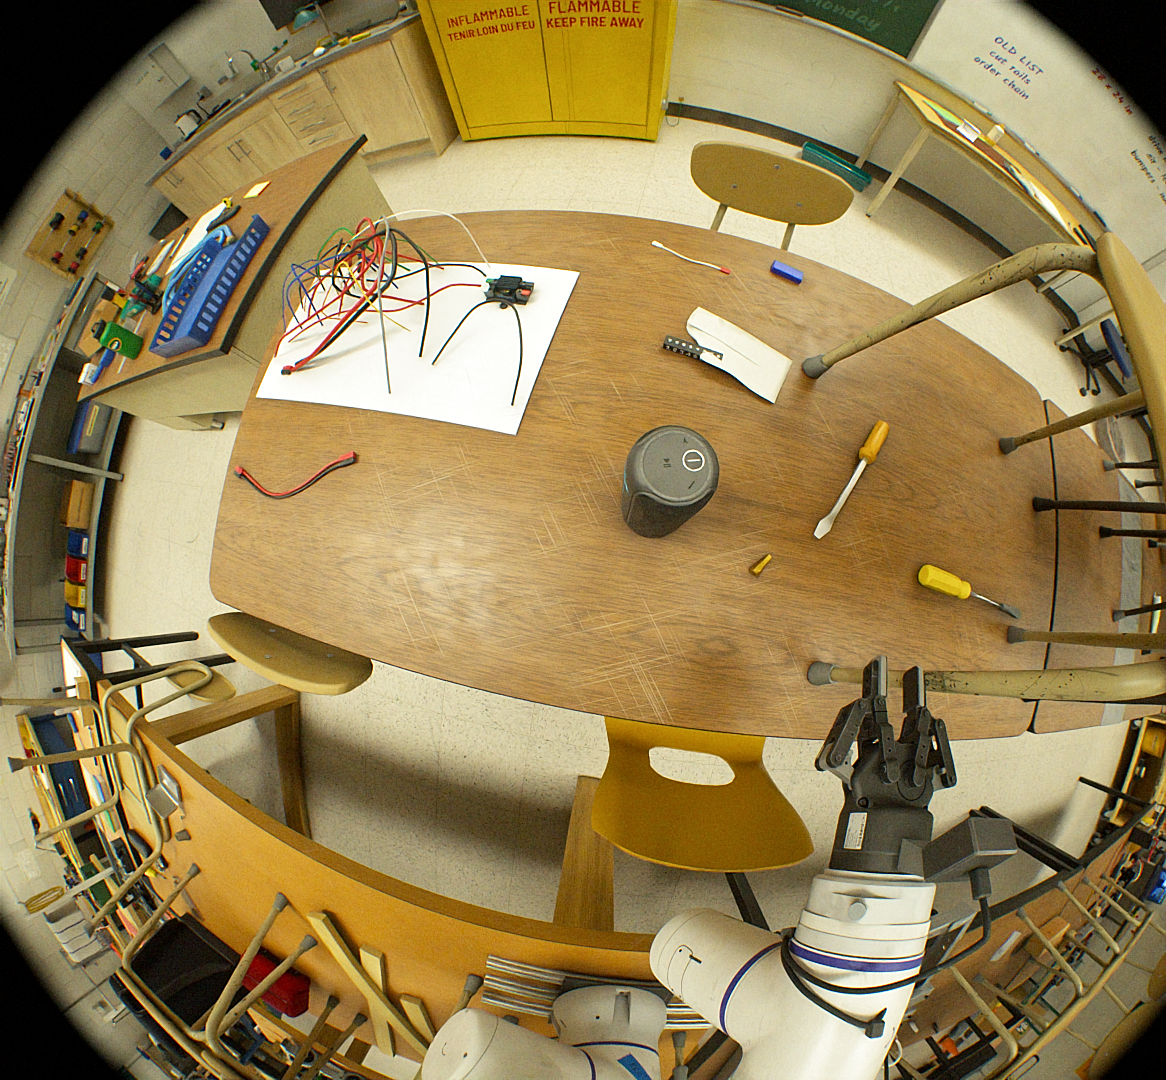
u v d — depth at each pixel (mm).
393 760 1180
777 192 510
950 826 1169
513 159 1241
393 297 416
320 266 467
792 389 460
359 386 456
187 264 448
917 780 206
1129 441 1222
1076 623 453
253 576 454
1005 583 455
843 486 457
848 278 466
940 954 406
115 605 1189
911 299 1224
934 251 1236
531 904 1167
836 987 115
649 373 460
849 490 439
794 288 464
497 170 1239
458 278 460
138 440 1213
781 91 897
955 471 458
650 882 1170
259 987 247
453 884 1168
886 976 110
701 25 581
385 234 343
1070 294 1043
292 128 707
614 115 1079
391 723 1183
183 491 1203
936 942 432
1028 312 1234
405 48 494
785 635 453
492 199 1232
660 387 460
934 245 1237
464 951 440
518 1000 434
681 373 460
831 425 459
